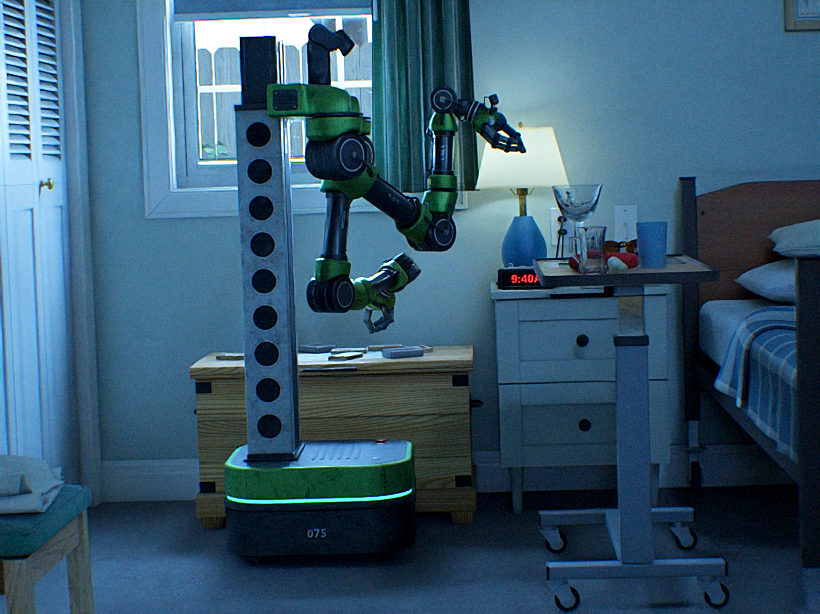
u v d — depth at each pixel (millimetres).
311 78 4883
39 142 5339
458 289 5766
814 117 5687
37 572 2913
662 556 4784
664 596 4348
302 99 4631
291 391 4860
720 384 4633
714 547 4873
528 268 5375
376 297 5400
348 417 5299
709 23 5679
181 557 4964
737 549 4839
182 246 5789
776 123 5693
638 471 4185
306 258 5777
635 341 4161
